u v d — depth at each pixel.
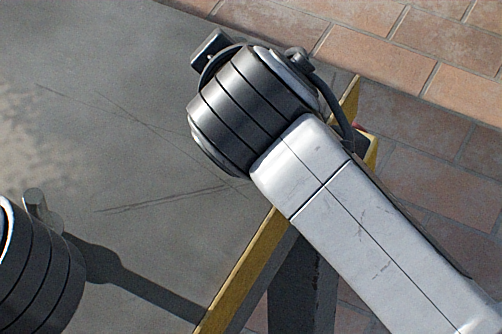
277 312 1.143
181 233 0.789
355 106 0.906
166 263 0.773
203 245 0.782
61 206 0.806
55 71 0.894
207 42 0.731
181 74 0.888
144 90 0.878
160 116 0.860
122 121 0.857
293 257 1.038
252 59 0.614
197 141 0.631
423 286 0.553
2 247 0.488
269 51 0.631
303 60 0.629
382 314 0.559
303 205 0.587
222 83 0.620
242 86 0.611
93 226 0.794
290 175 0.593
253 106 0.608
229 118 0.611
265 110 0.608
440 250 0.568
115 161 0.832
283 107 0.608
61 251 0.517
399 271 0.560
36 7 0.943
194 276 0.765
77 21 0.931
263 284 0.862
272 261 0.861
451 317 0.543
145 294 0.756
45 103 0.871
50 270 0.505
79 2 0.946
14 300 0.492
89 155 0.836
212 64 0.691
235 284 0.773
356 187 0.578
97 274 0.768
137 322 0.742
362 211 0.574
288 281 1.079
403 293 0.557
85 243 0.785
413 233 0.562
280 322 1.157
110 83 0.884
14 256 0.488
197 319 0.743
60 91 0.879
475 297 0.541
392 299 0.558
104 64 0.897
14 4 0.947
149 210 0.802
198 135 0.623
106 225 0.794
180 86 0.880
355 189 0.578
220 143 0.612
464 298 0.543
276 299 1.121
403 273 0.559
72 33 0.921
